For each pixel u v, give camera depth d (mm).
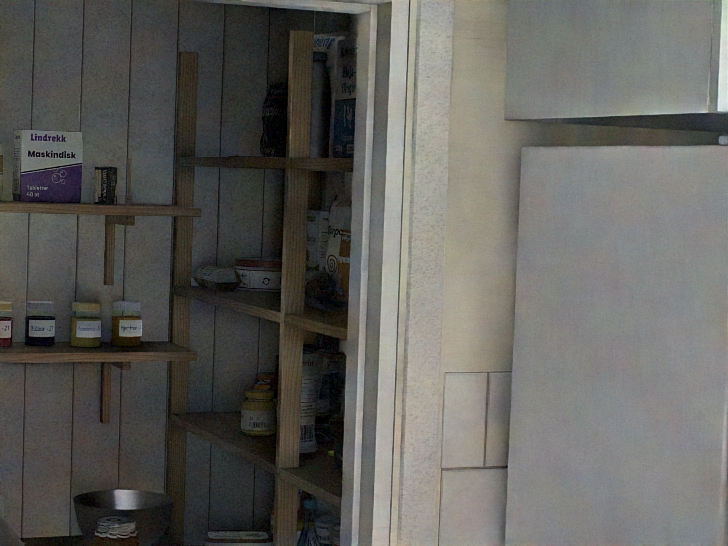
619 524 2263
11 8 3963
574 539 2372
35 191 3907
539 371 2471
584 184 2359
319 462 3524
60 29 4013
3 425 4019
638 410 2224
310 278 3889
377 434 2543
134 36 4086
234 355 4241
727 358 2043
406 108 2528
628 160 2254
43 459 4063
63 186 3935
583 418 2354
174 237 4136
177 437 4163
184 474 4176
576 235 2378
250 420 3852
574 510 2373
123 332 3975
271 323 4275
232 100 4196
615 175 2284
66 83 4027
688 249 2122
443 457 2584
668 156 2166
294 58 3397
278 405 3447
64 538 4056
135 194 4113
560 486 2410
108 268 4063
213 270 4007
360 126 2583
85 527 3890
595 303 2328
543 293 2463
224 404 4239
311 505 3897
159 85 4119
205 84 4166
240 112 4207
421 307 2546
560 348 2416
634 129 2688
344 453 2625
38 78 4000
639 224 2227
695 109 2108
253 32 4207
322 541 4040
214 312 4216
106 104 4069
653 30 2198
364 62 2571
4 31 3960
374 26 2556
